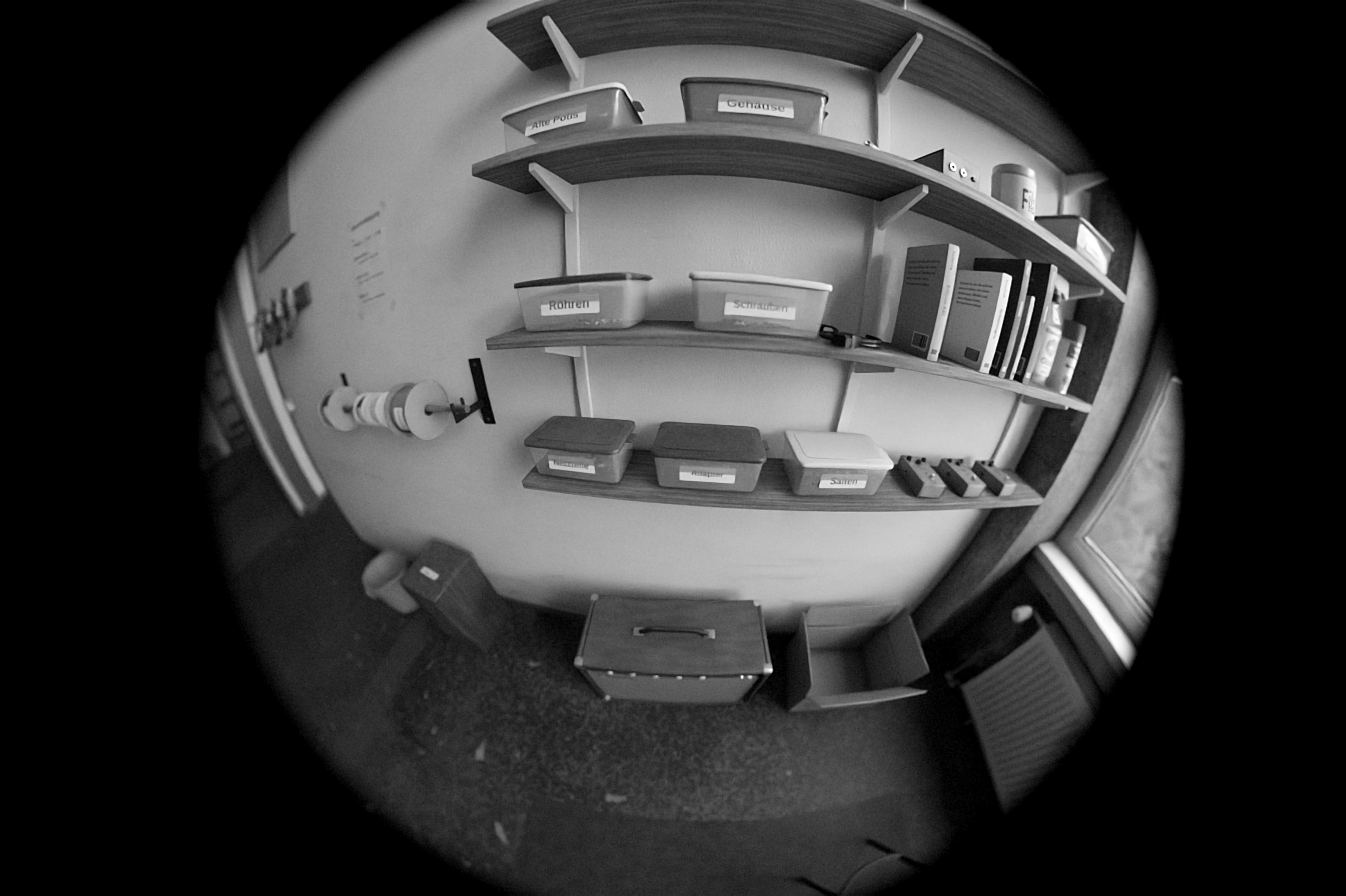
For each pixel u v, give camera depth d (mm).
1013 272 291
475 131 335
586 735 741
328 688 491
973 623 850
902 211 329
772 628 1089
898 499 522
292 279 445
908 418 594
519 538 916
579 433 555
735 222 443
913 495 531
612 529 837
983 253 386
